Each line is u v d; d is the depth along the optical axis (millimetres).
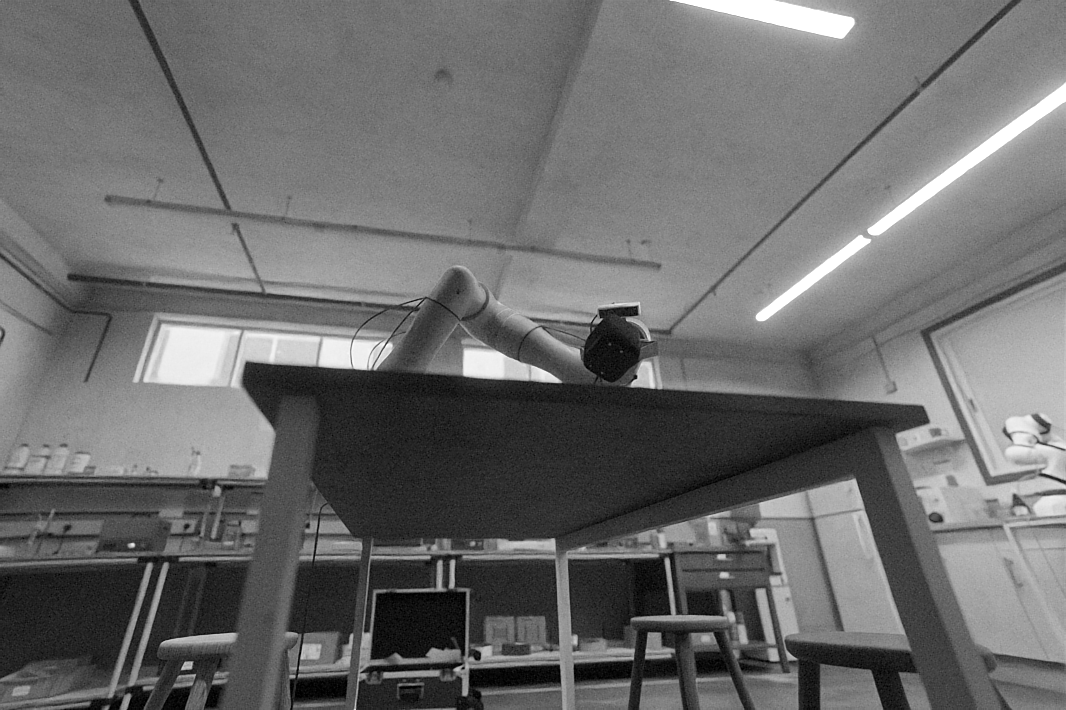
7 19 2323
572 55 2476
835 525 4414
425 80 2582
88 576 3415
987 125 2934
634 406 547
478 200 3387
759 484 832
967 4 2334
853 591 4199
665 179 3243
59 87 2605
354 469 795
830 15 2120
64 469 3641
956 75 2642
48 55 2460
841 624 4414
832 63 2549
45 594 3335
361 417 561
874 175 3250
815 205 3492
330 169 3109
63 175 3129
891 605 3882
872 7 2317
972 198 3476
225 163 3049
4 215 3347
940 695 545
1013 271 3808
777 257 4038
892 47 2489
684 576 3532
